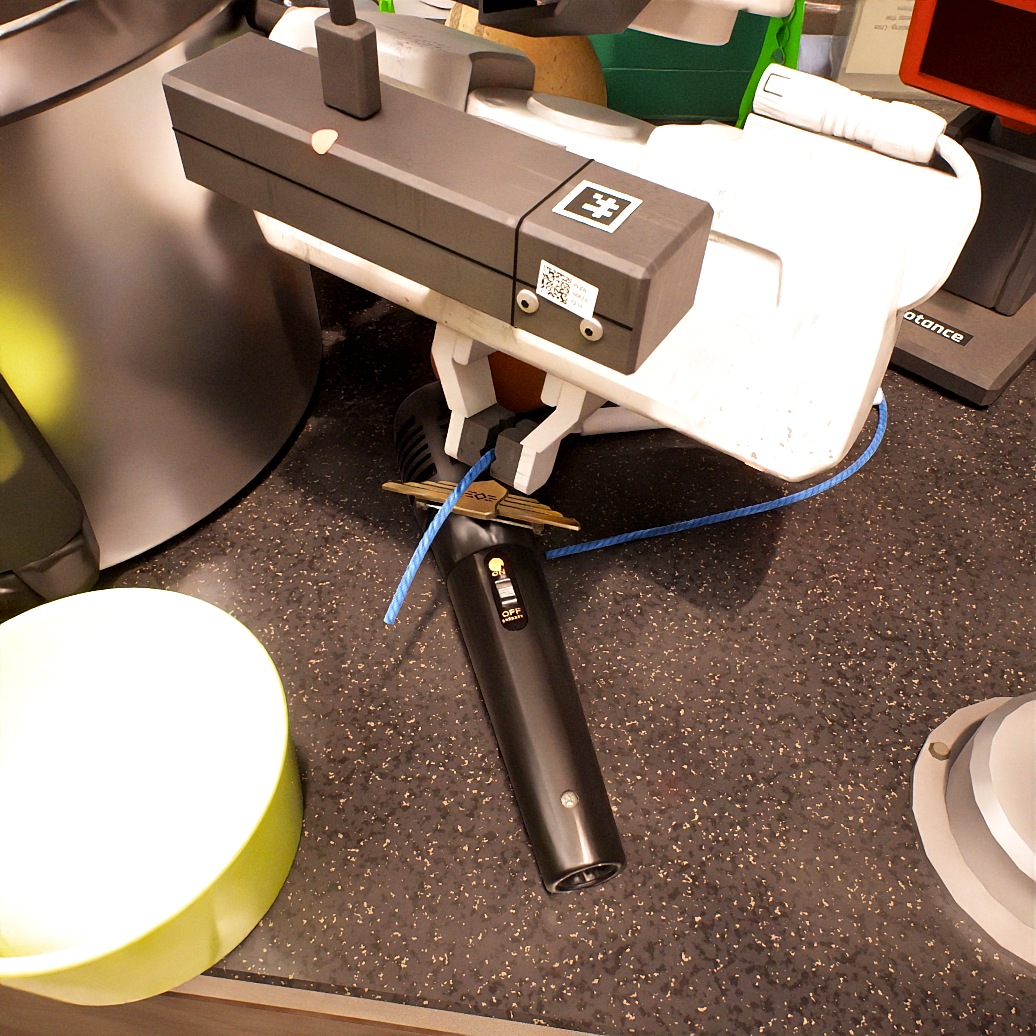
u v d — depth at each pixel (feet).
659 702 1.083
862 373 0.769
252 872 0.847
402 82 0.835
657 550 1.221
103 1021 1.163
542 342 0.898
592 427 1.325
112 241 0.916
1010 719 0.957
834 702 1.080
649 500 1.275
